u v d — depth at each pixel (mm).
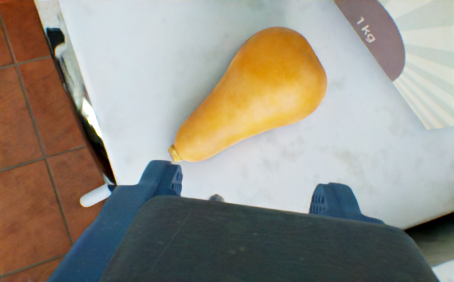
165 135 309
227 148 317
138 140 306
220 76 319
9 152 1086
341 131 333
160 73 312
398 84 337
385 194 336
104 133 303
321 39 335
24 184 1086
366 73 340
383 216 335
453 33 260
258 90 265
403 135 342
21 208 1081
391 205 336
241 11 325
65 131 1111
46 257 1084
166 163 135
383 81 342
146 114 308
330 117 332
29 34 1112
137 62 309
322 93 276
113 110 304
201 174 312
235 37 323
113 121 304
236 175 317
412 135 343
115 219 101
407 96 338
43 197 1092
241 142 319
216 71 319
